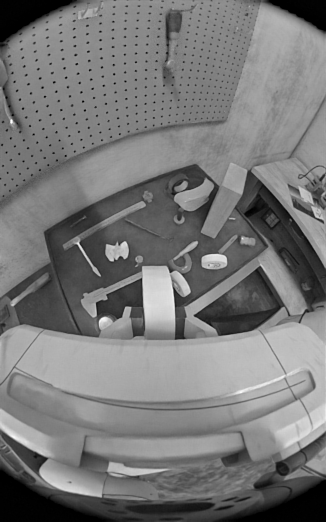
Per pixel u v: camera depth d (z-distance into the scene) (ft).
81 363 0.202
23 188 1.065
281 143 2.735
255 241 1.854
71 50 0.297
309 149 2.849
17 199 1.096
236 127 1.843
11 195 1.012
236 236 1.825
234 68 0.846
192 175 2.047
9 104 0.368
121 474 0.642
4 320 1.620
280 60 0.697
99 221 1.790
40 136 0.766
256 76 1.015
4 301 1.751
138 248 1.708
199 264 1.696
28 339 0.216
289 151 3.268
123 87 0.790
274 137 2.422
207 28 0.361
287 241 4.733
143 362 0.223
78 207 1.747
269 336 0.263
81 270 1.574
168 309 0.349
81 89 0.640
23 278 2.011
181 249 1.740
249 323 4.509
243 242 1.744
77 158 1.224
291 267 4.274
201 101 1.198
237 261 1.741
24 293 1.764
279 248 4.478
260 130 2.083
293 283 4.214
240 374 0.194
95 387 0.167
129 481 0.389
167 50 0.573
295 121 2.104
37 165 0.948
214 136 1.863
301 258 4.558
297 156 3.326
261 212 5.042
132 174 1.815
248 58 0.745
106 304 1.481
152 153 1.685
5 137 0.549
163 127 1.421
